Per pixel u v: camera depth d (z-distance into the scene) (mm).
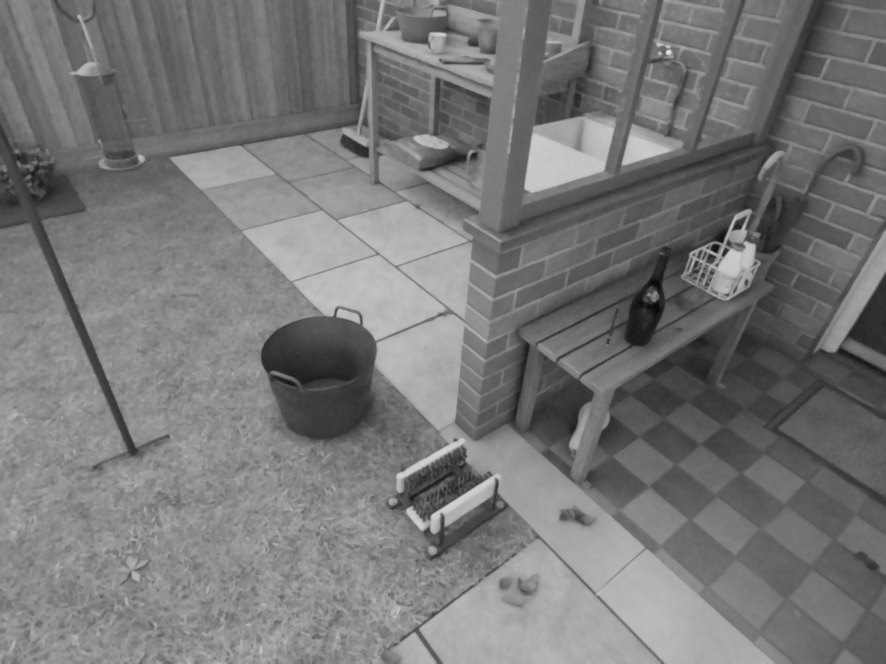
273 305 2510
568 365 1593
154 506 1679
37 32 3031
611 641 1449
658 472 1882
